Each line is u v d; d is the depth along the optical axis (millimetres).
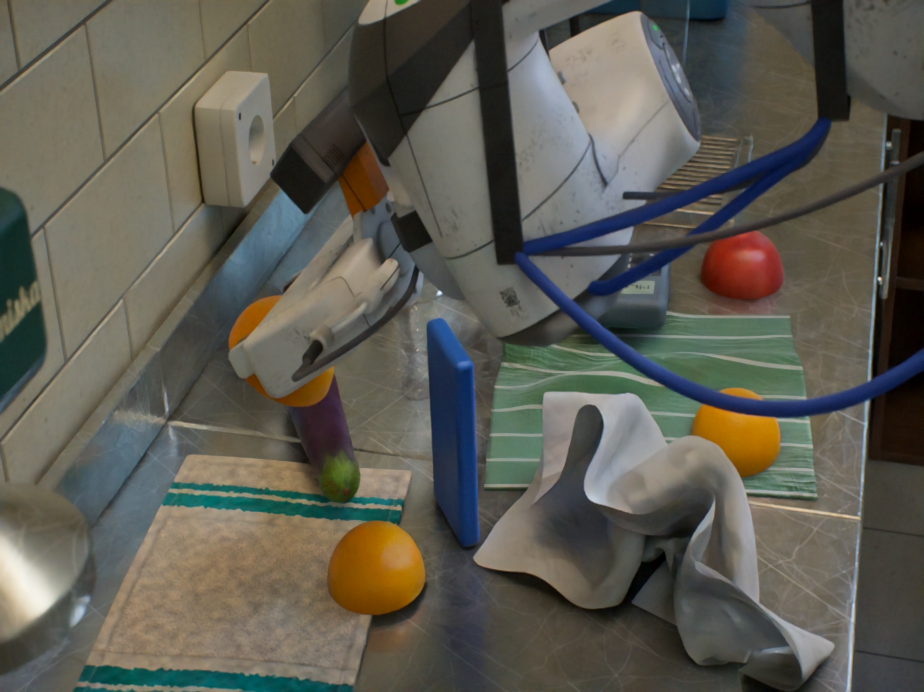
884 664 2425
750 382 1306
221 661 1053
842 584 1094
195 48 1358
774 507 1172
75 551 550
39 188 1121
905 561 2626
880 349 2770
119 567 1150
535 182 756
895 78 675
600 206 777
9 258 500
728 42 1955
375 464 1242
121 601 1111
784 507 1171
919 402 2979
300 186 879
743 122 1752
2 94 1063
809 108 1775
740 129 1736
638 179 802
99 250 1217
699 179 1592
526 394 1299
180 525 1181
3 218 498
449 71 736
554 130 762
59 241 1156
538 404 1290
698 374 1306
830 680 1017
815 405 646
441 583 1117
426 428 1280
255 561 1141
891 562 2625
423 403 1311
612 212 783
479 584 1114
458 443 1107
